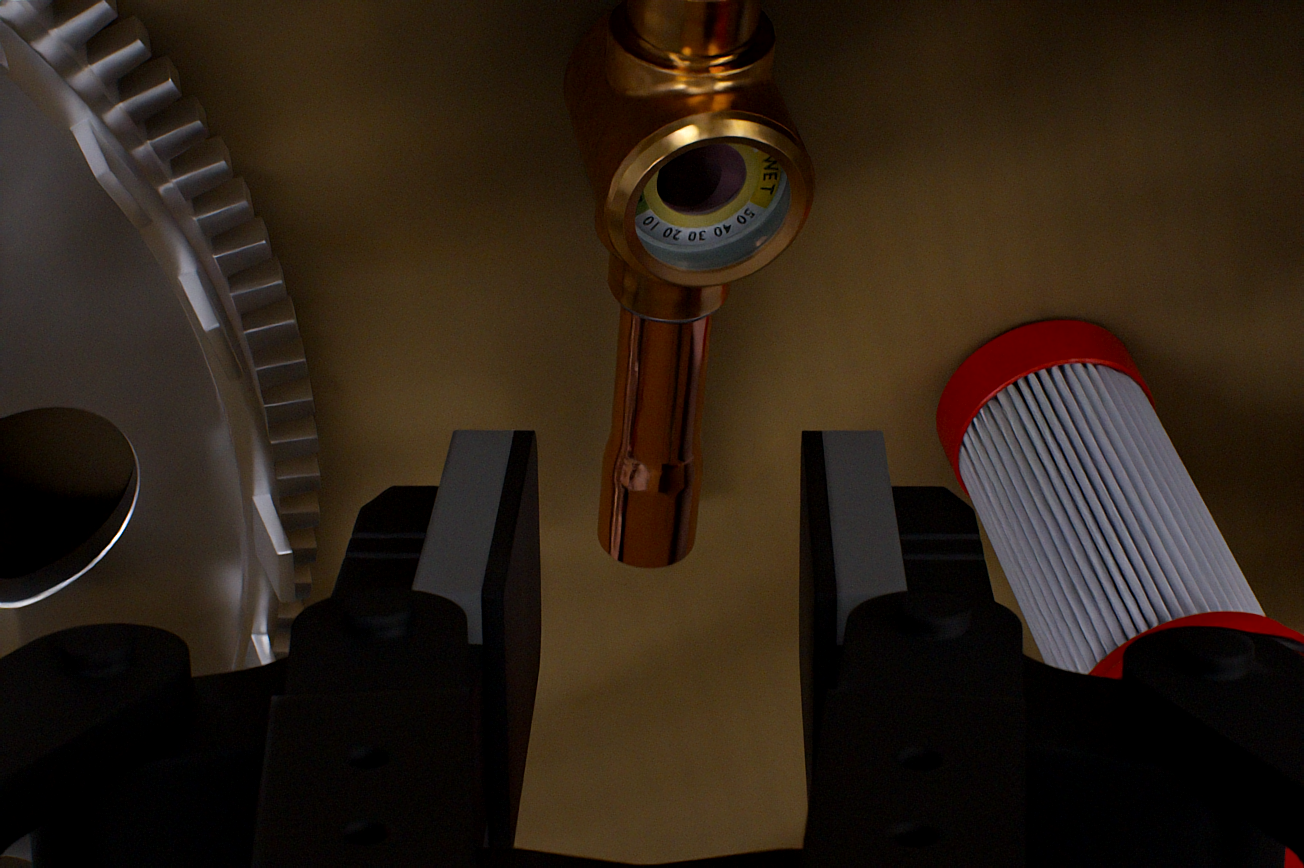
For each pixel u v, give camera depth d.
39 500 0.394
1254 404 0.435
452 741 0.162
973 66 0.379
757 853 0.163
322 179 0.368
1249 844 0.182
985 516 0.405
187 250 0.345
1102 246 0.406
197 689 0.192
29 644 0.187
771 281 0.397
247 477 0.372
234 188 0.359
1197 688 0.180
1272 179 0.405
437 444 0.403
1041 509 0.389
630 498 0.391
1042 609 0.383
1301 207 0.410
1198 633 0.184
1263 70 0.391
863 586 0.198
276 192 0.368
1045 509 0.389
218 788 0.184
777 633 0.445
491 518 0.210
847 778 0.157
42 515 0.395
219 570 0.382
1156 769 0.180
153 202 0.340
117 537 0.367
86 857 0.183
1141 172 0.398
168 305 0.352
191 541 0.375
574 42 0.362
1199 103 0.392
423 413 0.399
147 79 0.344
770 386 0.410
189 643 0.388
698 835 0.474
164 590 0.378
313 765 0.159
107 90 0.340
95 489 0.394
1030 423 0.399
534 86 0.366
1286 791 0.168
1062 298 0.411
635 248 0.346
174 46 0.350
